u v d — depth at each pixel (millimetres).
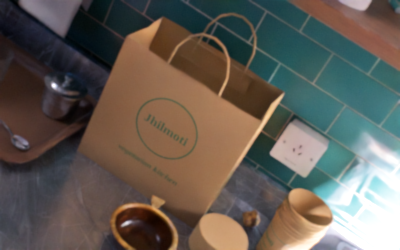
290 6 1134
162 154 1127
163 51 1213
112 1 1292
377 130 1156
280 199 1264
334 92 1162
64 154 1181
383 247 1245
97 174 1176
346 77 1141
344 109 1167
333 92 1163
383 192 1199
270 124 1245
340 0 902
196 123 1070
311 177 1253
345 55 1126
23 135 1169
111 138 1159
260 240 1197
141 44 1139
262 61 1199
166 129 1100
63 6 1243
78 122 1240
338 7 876
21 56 1345
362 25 859
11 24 1384
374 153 1176
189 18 1230
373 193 1209
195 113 1062
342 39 1117
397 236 1223
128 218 1092
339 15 865
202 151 1090
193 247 1118
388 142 1156
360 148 1184
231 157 1073
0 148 1115
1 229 978
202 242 1097
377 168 1187
